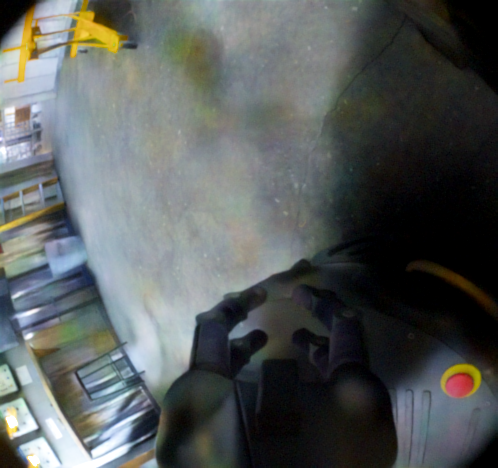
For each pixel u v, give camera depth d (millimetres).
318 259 438
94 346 2389
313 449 74
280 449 74
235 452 76
